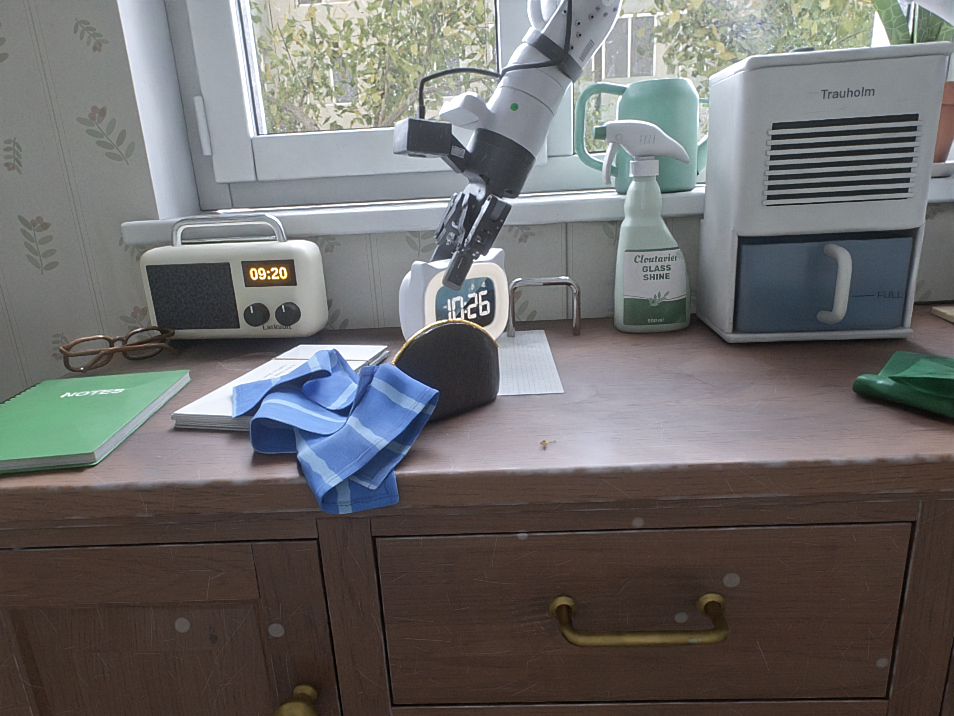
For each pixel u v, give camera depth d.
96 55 0.790
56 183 0.836
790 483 0.418
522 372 0.626
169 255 0.761
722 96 0.666
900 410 0.485
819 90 0.594
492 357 0.543
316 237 0.844
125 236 0.814
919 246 0.636
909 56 0.582
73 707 0.518
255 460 0.460
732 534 0.449
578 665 0.485
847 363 0.601
